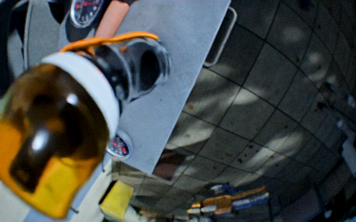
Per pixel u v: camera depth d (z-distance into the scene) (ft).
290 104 2.945
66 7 0.446
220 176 4.777
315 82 2.406
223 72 3.063
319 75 2.264
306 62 2.292
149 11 0.432
